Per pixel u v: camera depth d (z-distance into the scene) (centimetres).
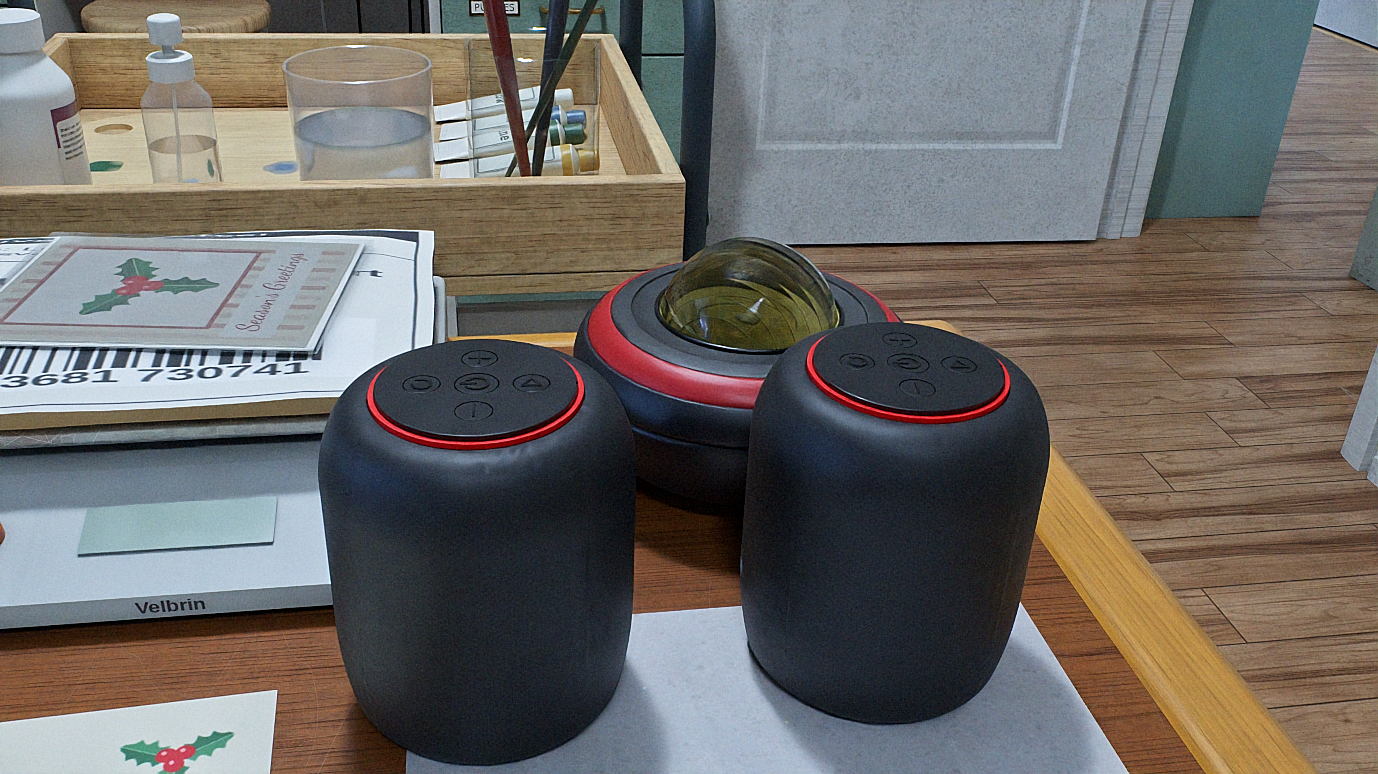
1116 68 264.2
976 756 41.5
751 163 263.6
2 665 43.9
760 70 254.2
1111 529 53.9
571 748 41.1
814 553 39.3
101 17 187.7
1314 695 153.7
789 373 40.5
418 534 35.0
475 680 37.4
